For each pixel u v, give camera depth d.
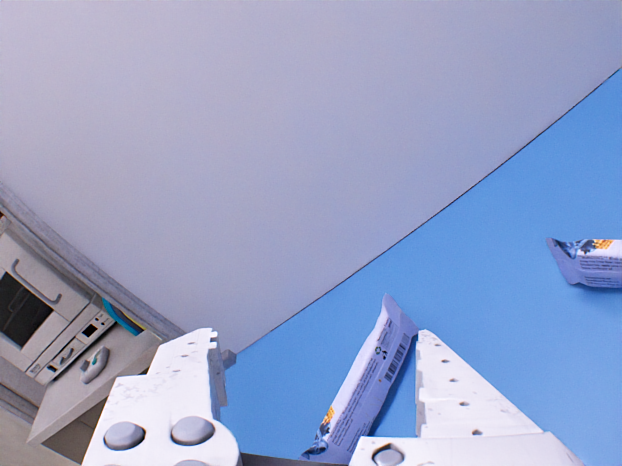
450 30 0.374
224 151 0.422
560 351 0.270
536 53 0.389
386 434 0.329
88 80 0.367
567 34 0.377
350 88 0.400
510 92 0.411
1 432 1.777
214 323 0.539
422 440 0.051
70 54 0.351
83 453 0.923
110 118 0.391
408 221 0.484
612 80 0.397
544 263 0.332
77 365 0.948
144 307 0.507
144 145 0.410
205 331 0.122
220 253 0.484
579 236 0.320
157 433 0.051
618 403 0.213
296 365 0.472
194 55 0.369
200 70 0.377
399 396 0.349
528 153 0.434
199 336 0.118
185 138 0.411
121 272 0.487
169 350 0.107
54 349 0.938
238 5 0.349
